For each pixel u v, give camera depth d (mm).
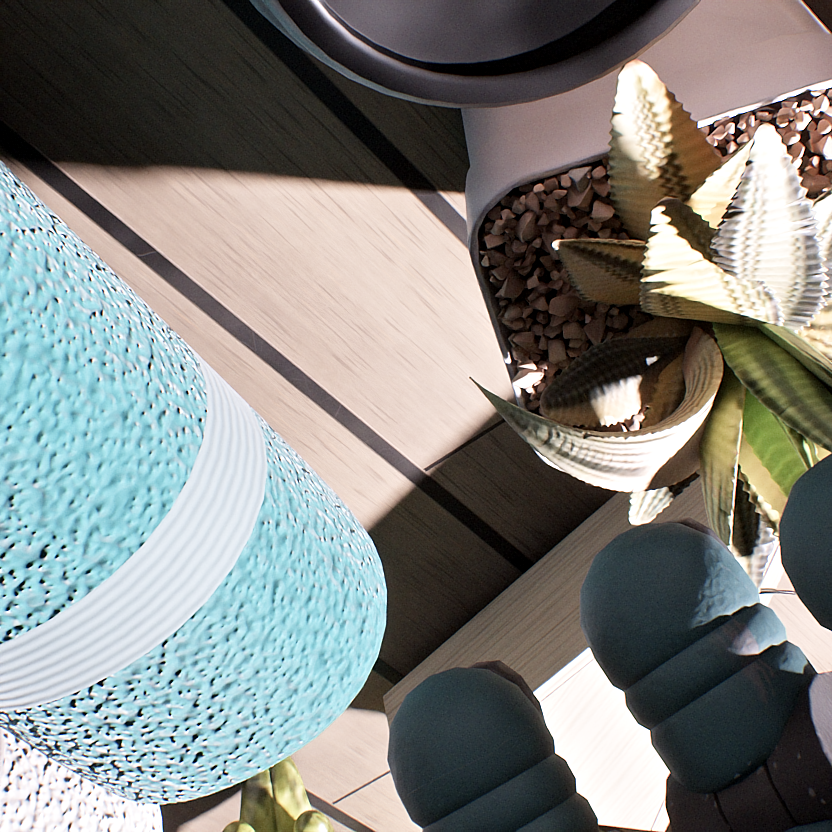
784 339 242
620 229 260
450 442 388
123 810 389
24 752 376
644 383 269
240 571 303
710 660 124
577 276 249
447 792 128
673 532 129
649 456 247
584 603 130
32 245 270
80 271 281
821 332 268
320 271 347
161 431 287
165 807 474
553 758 131
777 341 246
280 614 312
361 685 333
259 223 337
